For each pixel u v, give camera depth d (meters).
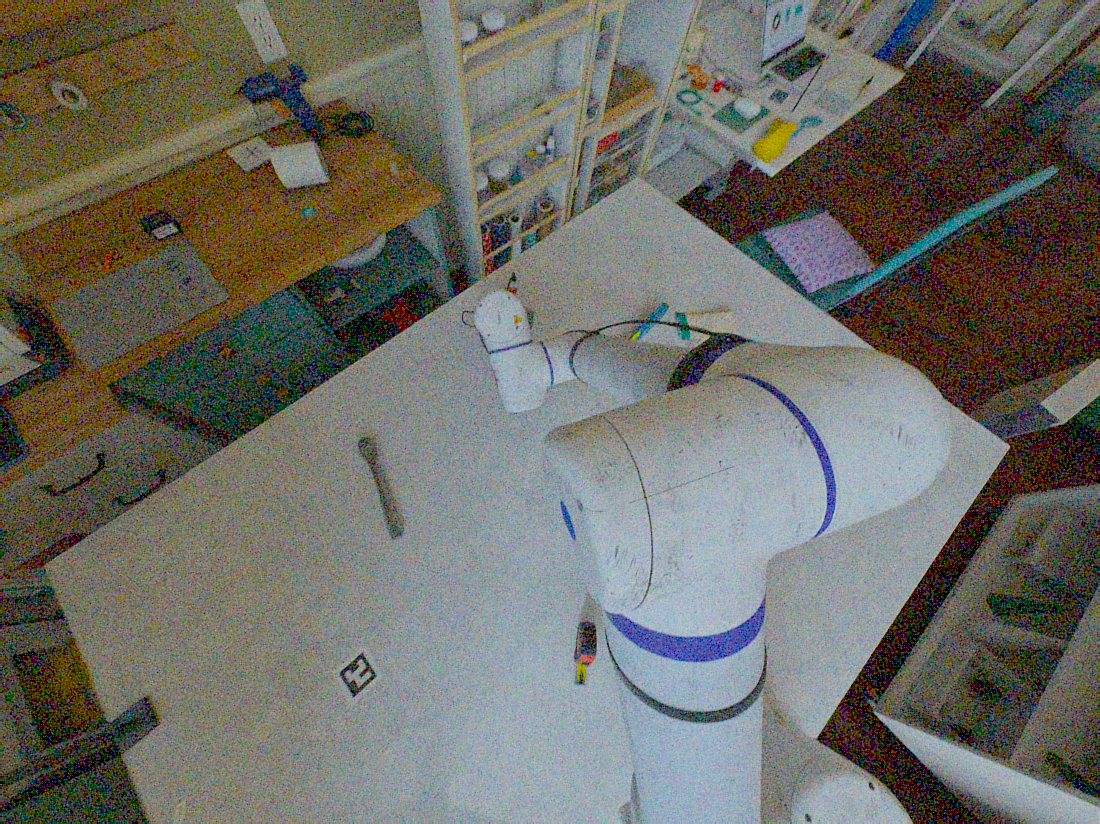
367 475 0.899
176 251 0.912
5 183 0.874
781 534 0.229
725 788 0.323
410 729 0.724
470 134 0.964
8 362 0.857
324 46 1.063
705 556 0.219
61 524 1.059
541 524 0.869
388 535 0.851
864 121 2.625
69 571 0.807
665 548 0.210
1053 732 0.968
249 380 1.074
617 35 1.049
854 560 0.862
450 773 0.702
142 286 0.872
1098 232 2.291
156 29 0.849
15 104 0.799
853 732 1.349
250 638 0.771
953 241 1.064
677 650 0.261
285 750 0.708
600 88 1.170
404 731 0.723
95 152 0.927
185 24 0.878
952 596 1.411
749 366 0.317
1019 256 2.205
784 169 2.425
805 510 0.226
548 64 1.091
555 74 1.126
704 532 0.214
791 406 0.237
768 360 0.307
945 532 0.891
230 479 0.886
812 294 1.484
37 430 0.886
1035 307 2.072
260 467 0.898
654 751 0.333
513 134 1.070
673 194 2.167
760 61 1.480
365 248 1.256
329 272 1.253
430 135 1.448
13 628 1.125
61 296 0.858
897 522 0.896
